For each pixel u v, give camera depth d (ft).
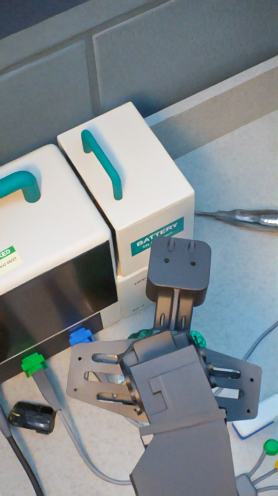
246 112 3.558
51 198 2.660
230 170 3.543
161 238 2.112
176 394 1.703
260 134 3.622
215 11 3.033
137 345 1.909
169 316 2.065
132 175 2.689
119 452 3.016
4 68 2.715
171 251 2.091
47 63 2.793
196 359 1.745
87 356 2.126
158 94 3.281
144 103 3.283
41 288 2.638
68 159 2.895
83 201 2.652
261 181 3.514
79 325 3.038
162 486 1.618
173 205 2.655
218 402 2.109
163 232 2.775
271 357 3.160
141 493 1.616
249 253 3.362
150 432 1.668
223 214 3.393
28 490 2.963
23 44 2.655
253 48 3.359
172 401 1.697
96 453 3.017
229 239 3.394
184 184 2.667
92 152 2.734
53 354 3.134
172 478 1.623
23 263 2.559
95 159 2.722
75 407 3.098
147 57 3.051
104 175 2.692
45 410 3.023
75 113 3.102
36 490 2.900
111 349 2.130
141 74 3.117
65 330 3.013
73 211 2.636
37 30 2.636
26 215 2.635
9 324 2.729
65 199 2.657
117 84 3.092
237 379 2.120
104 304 2.995
